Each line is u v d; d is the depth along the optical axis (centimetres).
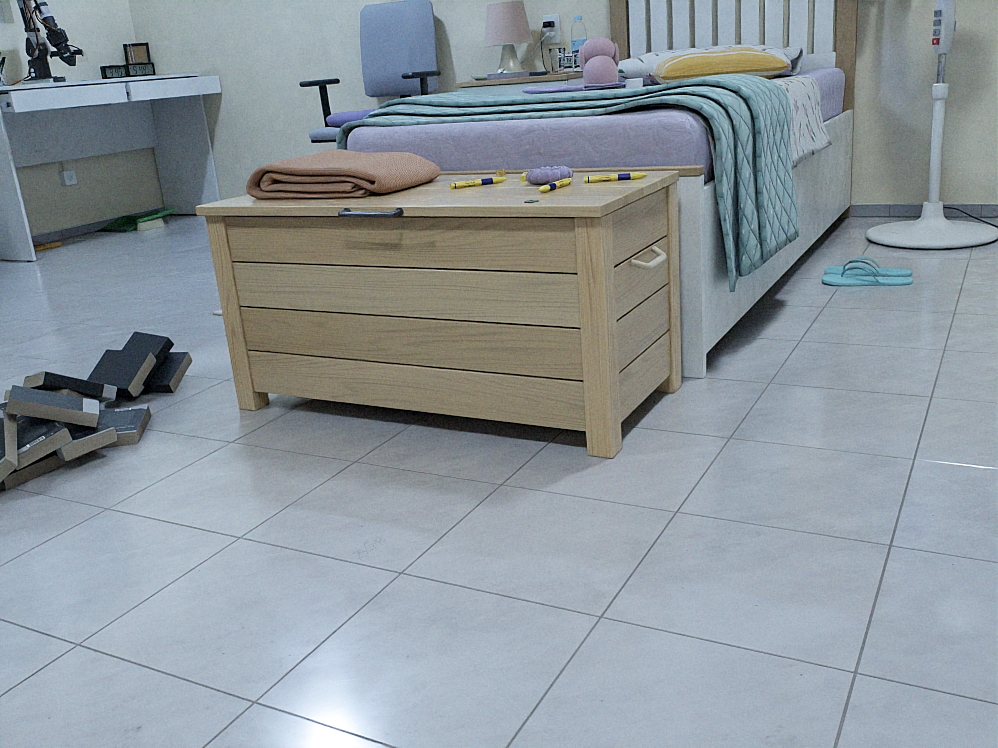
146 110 522.4
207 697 114.1
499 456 175.9
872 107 355.5
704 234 199.1
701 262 199.1
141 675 119.5
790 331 234.8
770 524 143.1
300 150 489.1
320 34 461.3
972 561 128.8
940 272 277.7
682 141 197.5
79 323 306.0
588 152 208.2
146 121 523.0
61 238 487.7
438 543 145.9
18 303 343.6
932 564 128.9
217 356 255.7
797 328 236.7
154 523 160.9
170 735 108.0
